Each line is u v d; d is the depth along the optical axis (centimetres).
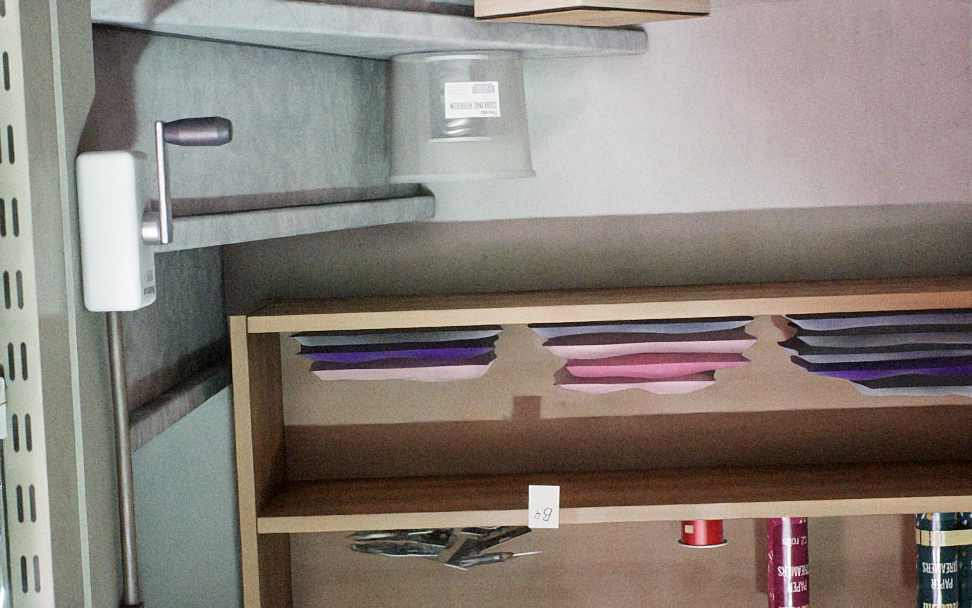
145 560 245.5
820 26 236.5
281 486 238.5
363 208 214.8
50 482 129.1
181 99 175.2
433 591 243.9
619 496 222.7
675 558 242.4
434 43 198.5
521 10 194.8
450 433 242.0
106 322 145.1
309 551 244.0
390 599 244.2
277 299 240.9
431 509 218.9
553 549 242.9
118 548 146.4
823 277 239.2
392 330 219.8
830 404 240.0
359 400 242.1
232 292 242.0
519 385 241.2
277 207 196.4
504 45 207.2
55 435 130.8
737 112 237.8
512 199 239.7
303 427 242.7
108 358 145.3
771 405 240.2
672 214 239.2
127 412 144.6
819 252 238.9
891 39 236.3
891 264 238.7
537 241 240.1
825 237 238.7
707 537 221.8
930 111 236.9
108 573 142.9
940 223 238.0
